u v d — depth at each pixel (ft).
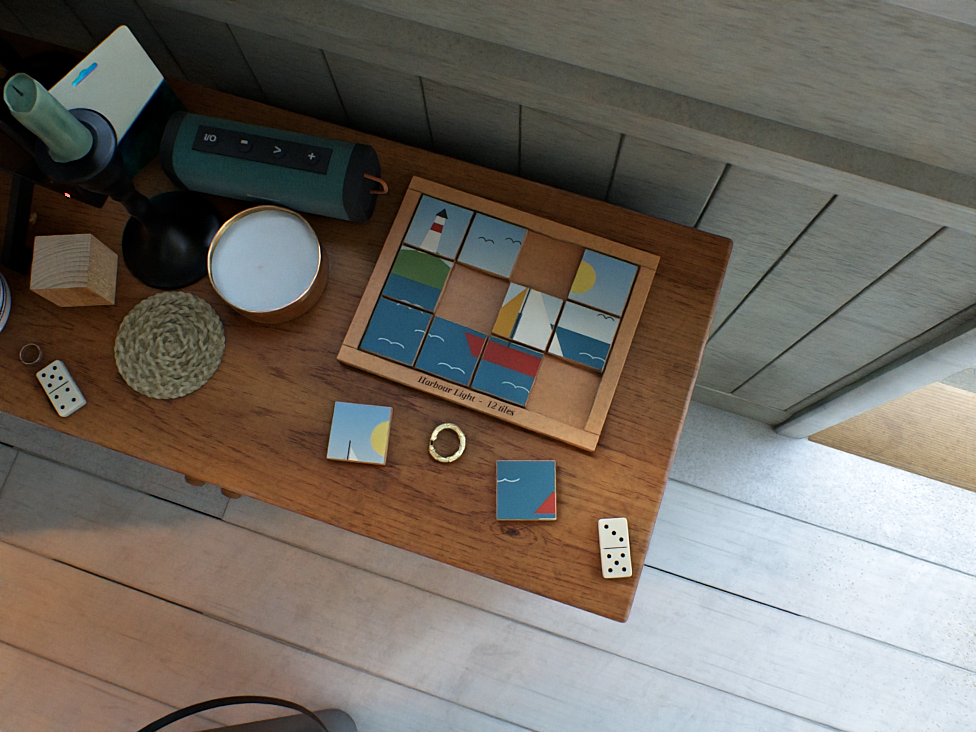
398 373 2.303
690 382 2.313
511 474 2.239
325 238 2.437
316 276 2.294
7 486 4.743
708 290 2.372
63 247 2.275
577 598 2.188
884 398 3.550
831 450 4.676
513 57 2.115
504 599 4.535
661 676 4.425
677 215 2.658
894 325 2.923
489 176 2.469
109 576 4.614
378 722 4.407
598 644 4.470
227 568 4.609
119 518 4.686
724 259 2.392
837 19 1.666
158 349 2.359
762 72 1.898
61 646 4.534
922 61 1.699
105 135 1.877
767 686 4.400
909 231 2.296
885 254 2.462
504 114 2.403
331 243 2.433
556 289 2.370
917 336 2.970
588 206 2.440
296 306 2.306
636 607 4.509
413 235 2.388
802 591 4.507
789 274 2.808
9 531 4.684
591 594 2.190
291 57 2.482
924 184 2.009
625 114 2.109
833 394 3.852
